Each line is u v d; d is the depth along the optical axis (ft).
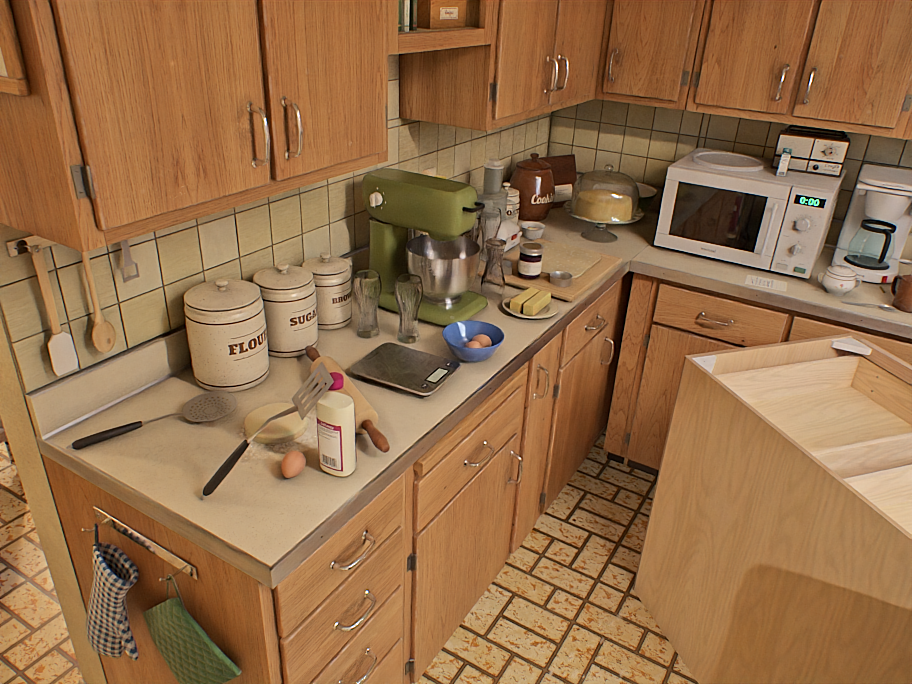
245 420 4.735
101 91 3.230
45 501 4.910
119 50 3.249
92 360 4.740
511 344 6.011
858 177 7.671
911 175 7.524
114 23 3.193
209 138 3.815
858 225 7.990
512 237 7.954
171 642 4.367
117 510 4.366
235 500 4.121
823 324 7.187
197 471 4.339
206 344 4.943
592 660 6.759
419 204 5.992
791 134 7.736
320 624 4.371
